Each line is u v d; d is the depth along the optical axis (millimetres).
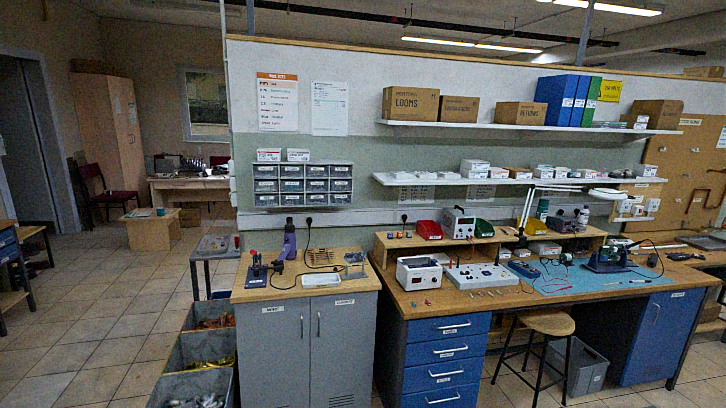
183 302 2958
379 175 1924
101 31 5000
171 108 5497
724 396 2245
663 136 2437
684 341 2141
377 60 1832
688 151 2537
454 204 2213
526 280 1859
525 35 3994
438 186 2146
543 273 1952
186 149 5724
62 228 4254
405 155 2030
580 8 3466
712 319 2753
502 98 2079
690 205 2682
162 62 5289
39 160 3954
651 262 2158
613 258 2034
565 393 2074
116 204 4764
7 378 2112
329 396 1809
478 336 1701
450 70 1948
